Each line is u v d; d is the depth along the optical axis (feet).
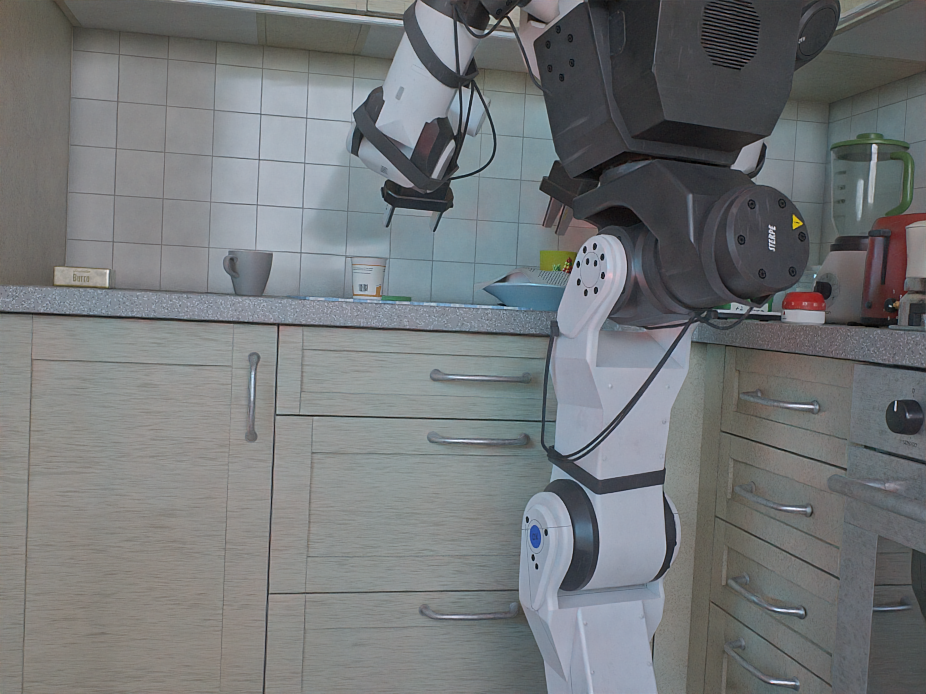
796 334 4.318
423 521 5.217
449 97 3.787
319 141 6.805
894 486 3.661
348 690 5.185
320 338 5.021
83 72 6.458
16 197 5.217
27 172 5.423
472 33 3.597
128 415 4.869
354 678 5.188
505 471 5.296
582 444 3.890
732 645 4.881
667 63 3.280
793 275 3.182
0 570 4.761
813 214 7.631
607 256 3.543
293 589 5.066
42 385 4.777
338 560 5.107
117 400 4.854
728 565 5.170
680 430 5.469
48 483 4.809
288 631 5.073
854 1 5.516
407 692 5.253
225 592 4.994
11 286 4.583
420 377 5.168
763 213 3.156
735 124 3.444
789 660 4.491
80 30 6.439
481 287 5.553
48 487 4.810
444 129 3.832
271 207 6.763
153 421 4.896
